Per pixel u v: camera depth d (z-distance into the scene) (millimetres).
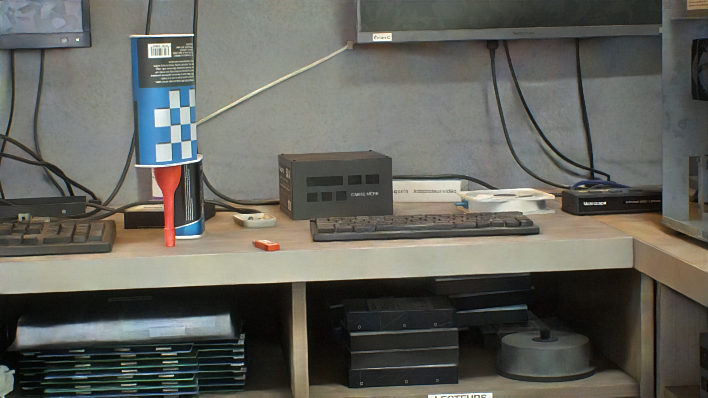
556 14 2328
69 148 2374
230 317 1908
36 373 1969
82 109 2370
